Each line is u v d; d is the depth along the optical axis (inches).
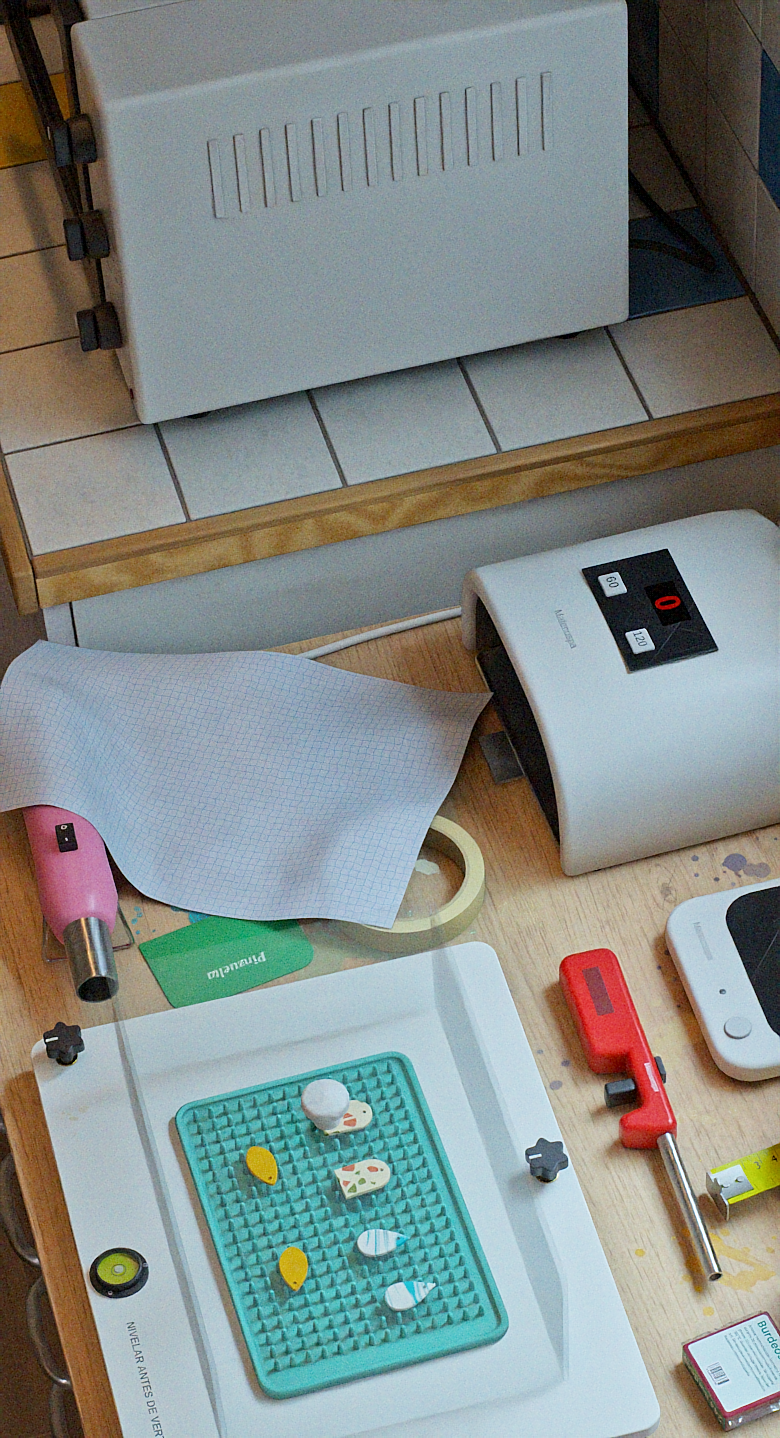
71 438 88.48
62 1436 94.16
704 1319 72.16
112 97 80.07
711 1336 71.11
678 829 80.44
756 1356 70.71
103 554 85.44
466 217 85.13
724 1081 76.42
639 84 97.13
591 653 80.16
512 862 81.08
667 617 80.74
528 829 81.76
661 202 93.89
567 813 79.19
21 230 94.36
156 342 85.31
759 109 86.54
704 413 87.93
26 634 96.74
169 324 85.02
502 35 81.43
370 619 89.96
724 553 82.23
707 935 78.34
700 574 81.76
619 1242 73.61
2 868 81.67
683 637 80.29
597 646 80.30
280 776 83.13
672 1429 70.35
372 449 87.58
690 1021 77.62
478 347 88.29
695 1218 73.20
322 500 86.36
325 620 89.54
